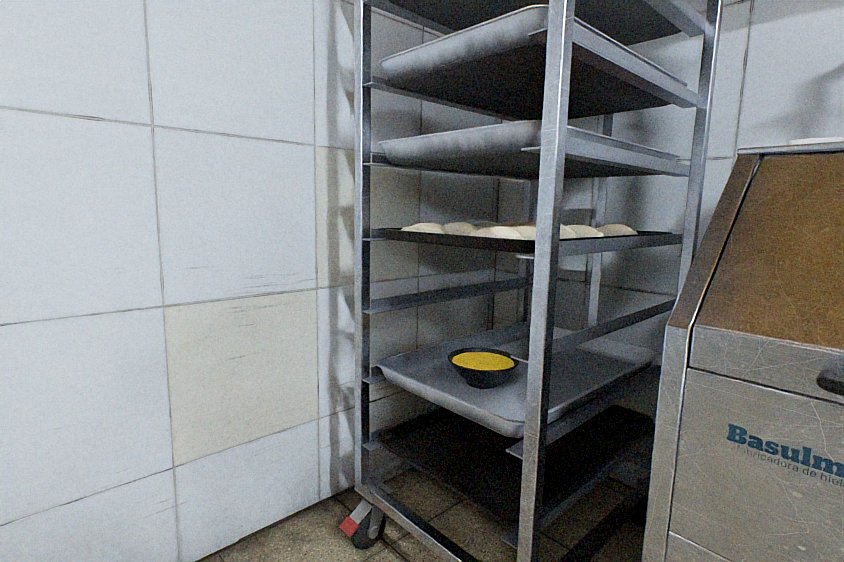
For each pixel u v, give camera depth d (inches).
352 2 41.90
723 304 22.47
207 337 36.74
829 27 35.23
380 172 46.41
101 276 31.41
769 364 20.35
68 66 28.88
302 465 44.35
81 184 30.05
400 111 47.20
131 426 33.80
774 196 25.26
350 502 46.61
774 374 20.25
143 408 34.20
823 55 35.61
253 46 36.41
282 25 37.78
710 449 22.53
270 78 37.64
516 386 37.63
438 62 30.52
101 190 30.82
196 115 34.20
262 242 38.89
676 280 44.79
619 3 33.73
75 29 28.89
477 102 40.26
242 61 35.98
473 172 42.48
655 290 46.32
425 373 40.14
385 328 49.40
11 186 27.75
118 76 30.69
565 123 23.74
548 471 35.94
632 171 37.86
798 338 19.72
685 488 23.54
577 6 34.37
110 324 32.11
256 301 39.15
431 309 53.88
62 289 30.04
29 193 28.35
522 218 52.92
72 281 30.35
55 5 28.11
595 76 31.75
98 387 32.09
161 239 33.64
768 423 20.69
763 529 21.18
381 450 51.19
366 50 35.02
